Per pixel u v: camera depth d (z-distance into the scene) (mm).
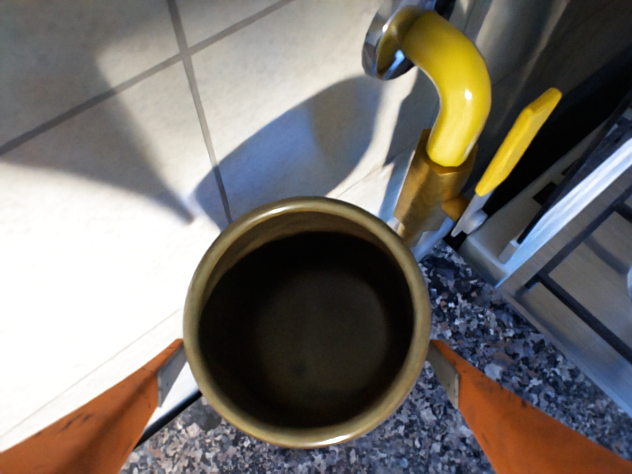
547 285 435
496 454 105
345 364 193
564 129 683
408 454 360
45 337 190
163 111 145
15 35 101
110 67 122
